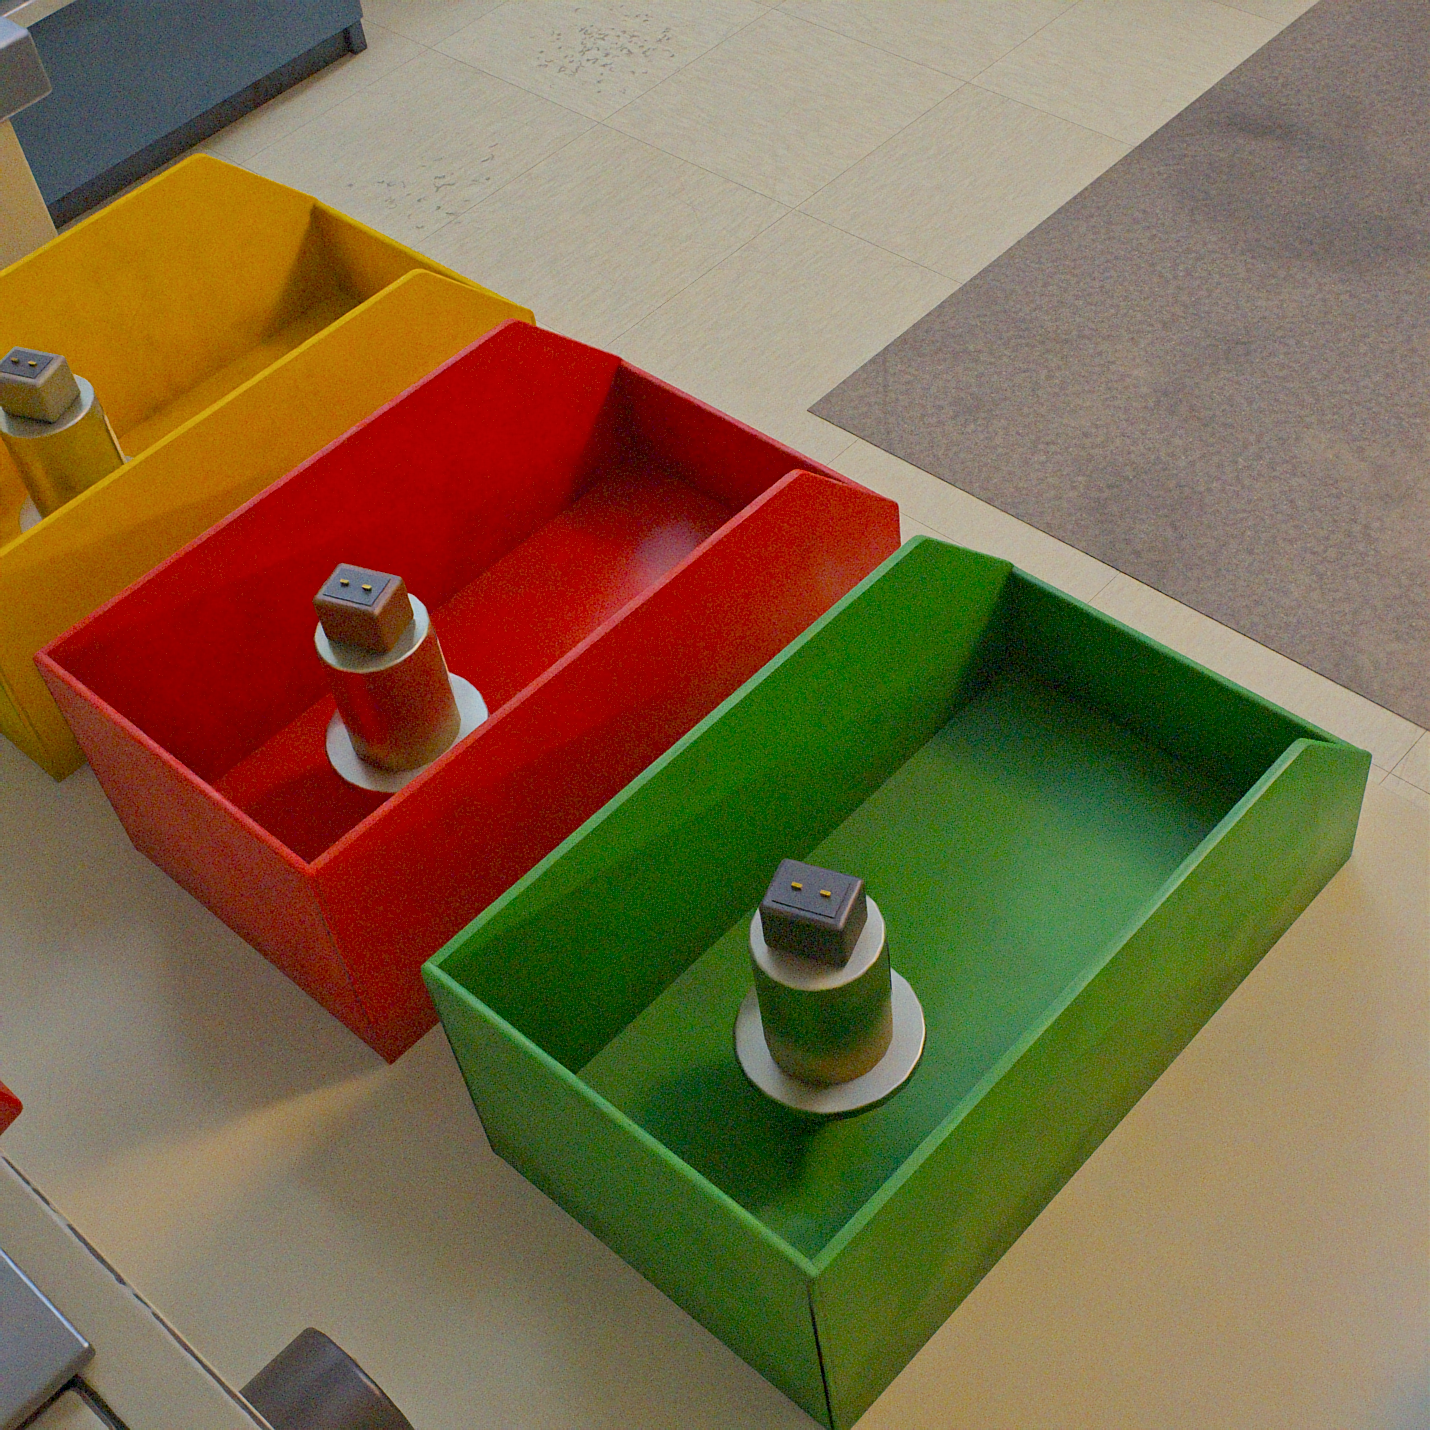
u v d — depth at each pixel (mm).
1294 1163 437
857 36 2430
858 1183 440
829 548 513
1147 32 2373
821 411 1980
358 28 2502
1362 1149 438
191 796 446
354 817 523
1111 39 2371
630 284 2150
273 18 2380
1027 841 496
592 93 2406
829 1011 405
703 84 2394
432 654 480
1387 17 2337
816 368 2027
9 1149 472
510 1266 440
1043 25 2405
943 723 522
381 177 2334
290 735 545
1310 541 1795
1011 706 525
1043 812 502
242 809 529
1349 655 1703
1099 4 2424
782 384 2016
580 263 2184
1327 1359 408
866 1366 396
